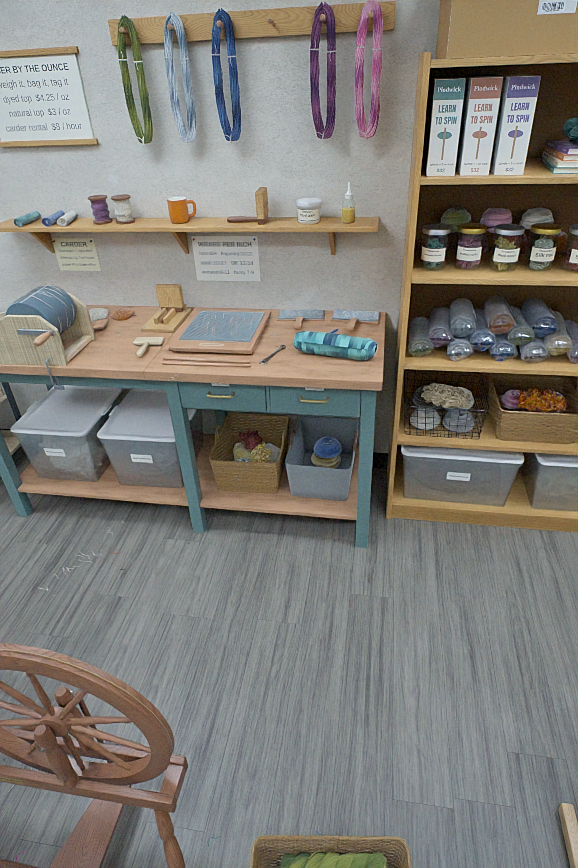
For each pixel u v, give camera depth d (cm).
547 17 148.1
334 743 175.9
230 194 225.6
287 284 243.7
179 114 206.4
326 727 180.2
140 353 210.8
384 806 160.3
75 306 221.3
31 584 235.9
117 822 151.3
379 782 165.8
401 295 225.9
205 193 227.0
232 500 249.5
